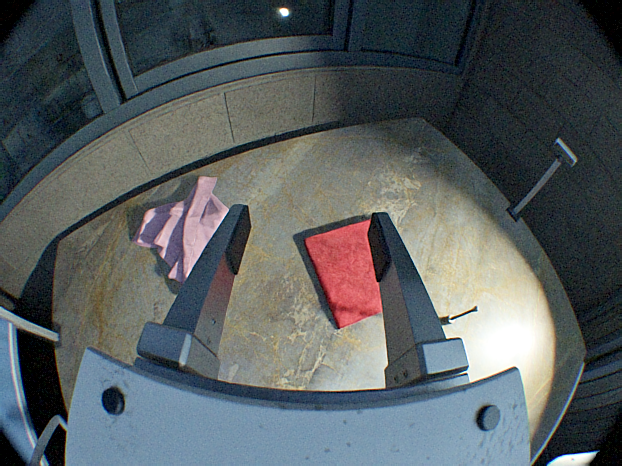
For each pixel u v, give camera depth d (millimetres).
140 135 487
